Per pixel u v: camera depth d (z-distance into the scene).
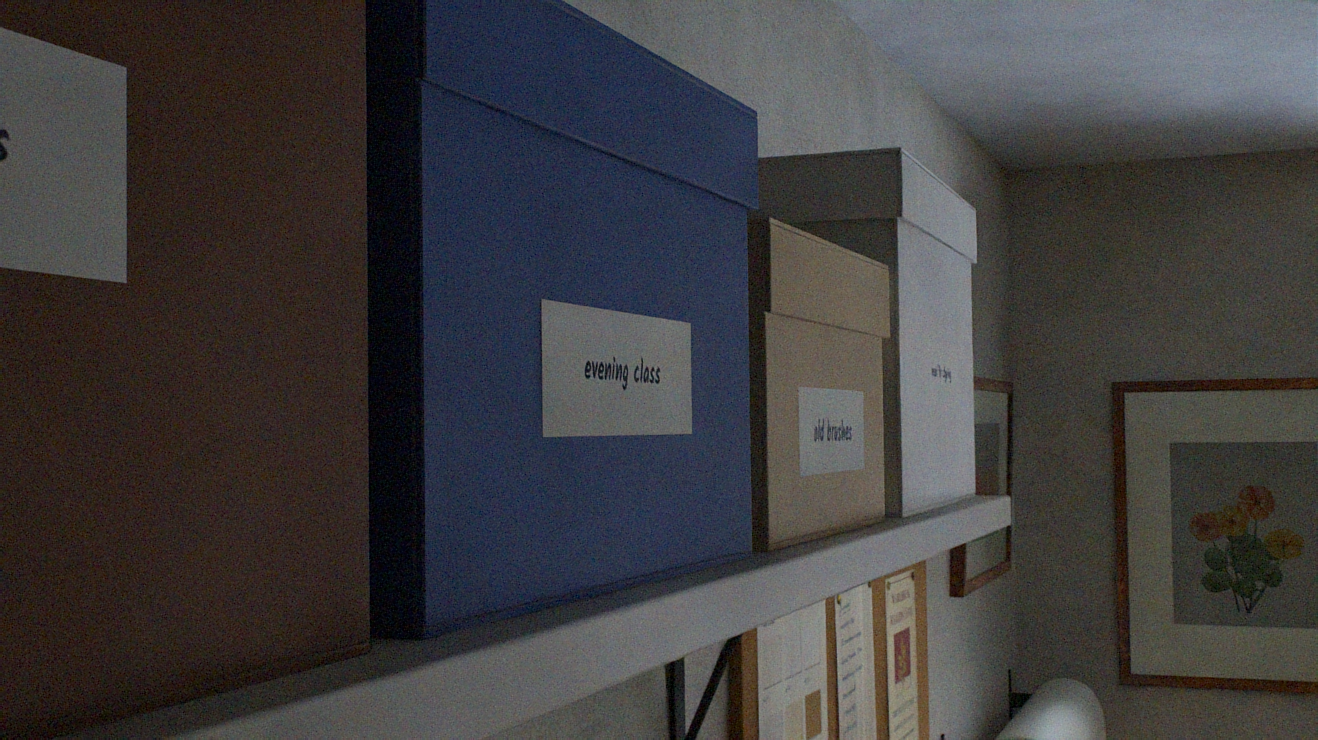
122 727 0.277
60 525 0.270
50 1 0.270
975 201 2.374
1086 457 2.619
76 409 0.274
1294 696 2.491
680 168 0.548
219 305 0.313
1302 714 2.486
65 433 0.271
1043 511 2.642
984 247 2.441
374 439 0.395
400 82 0.391
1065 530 2.628
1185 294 2.569
